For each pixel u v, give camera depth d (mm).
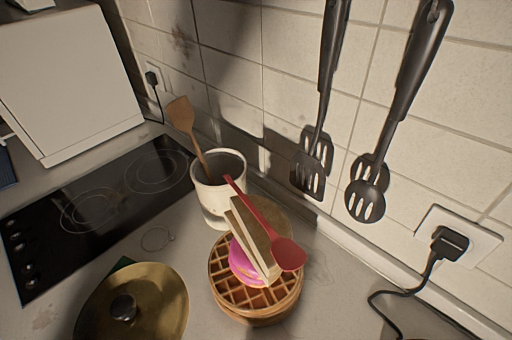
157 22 700
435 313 480
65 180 803
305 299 512
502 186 317
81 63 767
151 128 977
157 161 829
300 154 444
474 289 419
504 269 367
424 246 447
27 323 513
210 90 684
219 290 464
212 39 571
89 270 585
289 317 491
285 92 495
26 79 696
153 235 640
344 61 380
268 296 453
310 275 545
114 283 461
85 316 428
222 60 582
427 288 468
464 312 436
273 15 426
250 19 466
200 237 627
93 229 657
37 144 784
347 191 419
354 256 568
